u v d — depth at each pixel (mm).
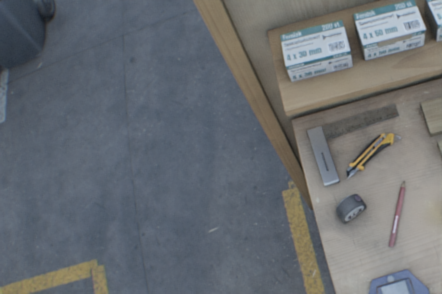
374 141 1401
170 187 2326
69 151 2393
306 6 1041
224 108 2459
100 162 2371
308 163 1398
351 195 1299
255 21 1032
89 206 2294
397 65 1039
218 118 2442
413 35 1009
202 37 2603
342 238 1330
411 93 1467
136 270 2192
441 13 1011
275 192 2316
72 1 2730
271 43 1060
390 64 1040
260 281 2183
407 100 1459
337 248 1321
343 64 1021
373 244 1325
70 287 2158
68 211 2285
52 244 2227
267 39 1100
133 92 2500
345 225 1341
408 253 1317
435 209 1354
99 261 2204
